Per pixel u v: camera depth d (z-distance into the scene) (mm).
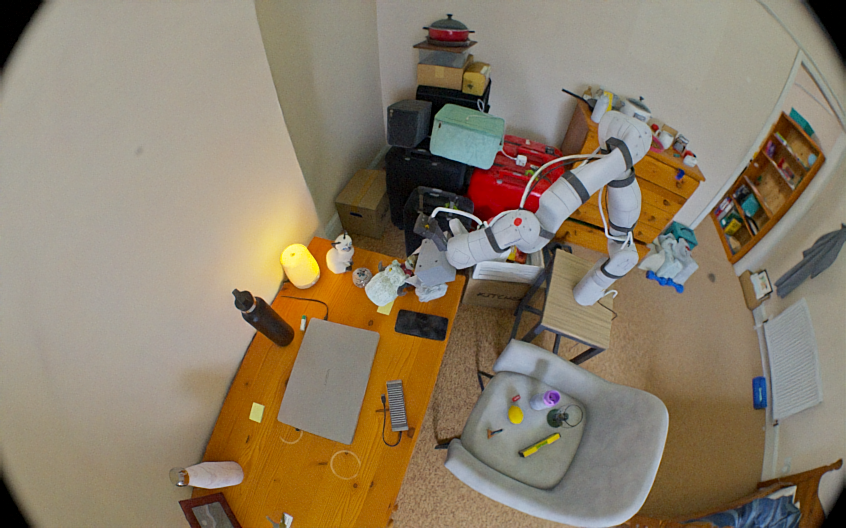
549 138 1791
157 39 211
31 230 108
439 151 1270
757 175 1555
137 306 364
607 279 797
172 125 342
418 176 1471
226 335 660
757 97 666
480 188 1387
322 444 615
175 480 319
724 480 851
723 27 505
